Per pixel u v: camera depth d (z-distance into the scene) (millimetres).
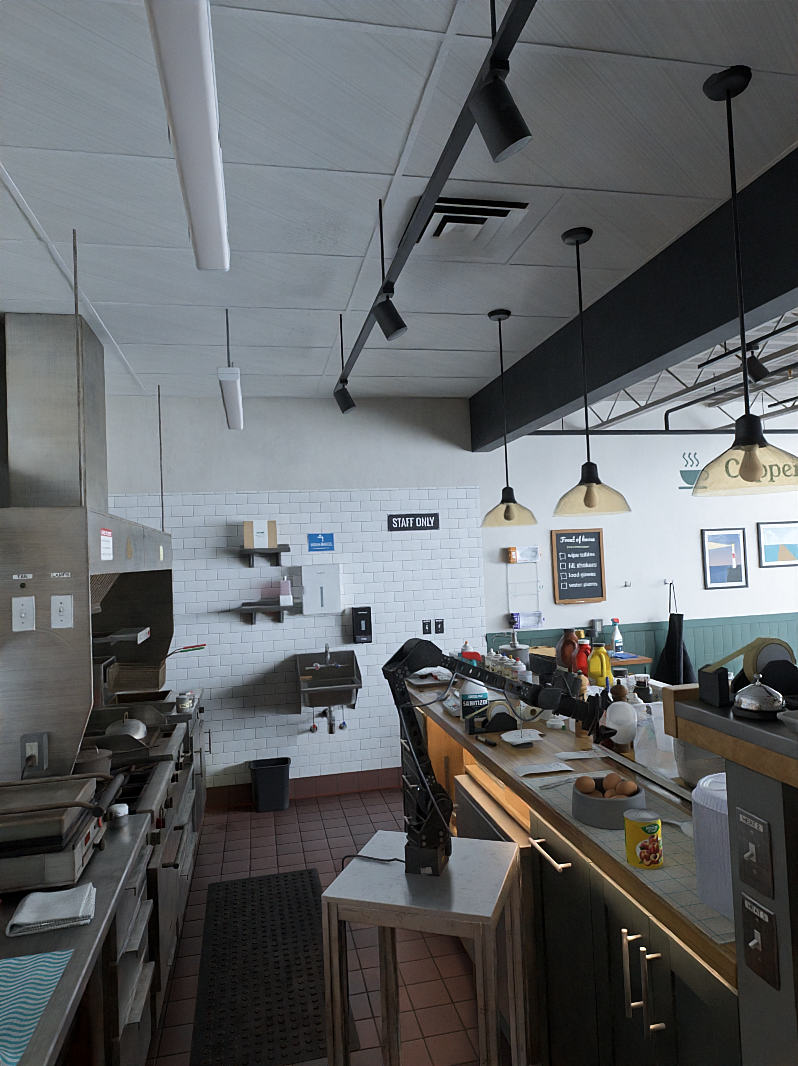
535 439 5572
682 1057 1347
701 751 1320
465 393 5307
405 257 2067
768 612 5951
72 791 2011
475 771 2684
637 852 1462
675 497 5812
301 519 5154
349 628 5194
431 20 1588
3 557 2306
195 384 4701
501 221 2527
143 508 4925
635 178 2309
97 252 2680
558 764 2180
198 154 1436
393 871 1721
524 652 3700
